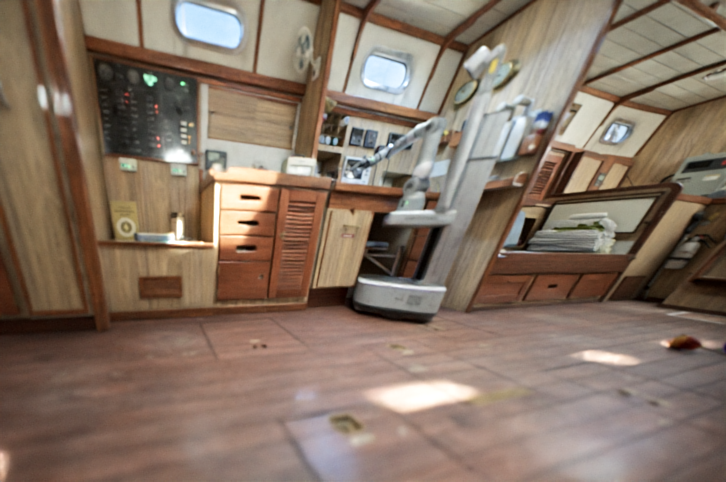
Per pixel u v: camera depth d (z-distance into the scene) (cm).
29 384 75.1
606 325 150.8
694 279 189.2
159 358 93.5
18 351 95.3
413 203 134.8
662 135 231.2
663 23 143.9
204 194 147.2
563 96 123.6
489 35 148.9
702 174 211.3
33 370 82.7
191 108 138.5
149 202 153.2
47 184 88.4
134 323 129.1
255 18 128.4
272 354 99.5
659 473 51.8
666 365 100.7
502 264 159.5
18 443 54.2
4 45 72.8
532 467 52.3
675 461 54.9
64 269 100.8
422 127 128.6
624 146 238.5
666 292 218.2
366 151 178.8
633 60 170.7
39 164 85.6
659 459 55.3
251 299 149.4
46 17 73.4
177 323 131.1
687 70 179.3
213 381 79.6
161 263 126.6
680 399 78.0
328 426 62.0
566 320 158.5
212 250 131.0
